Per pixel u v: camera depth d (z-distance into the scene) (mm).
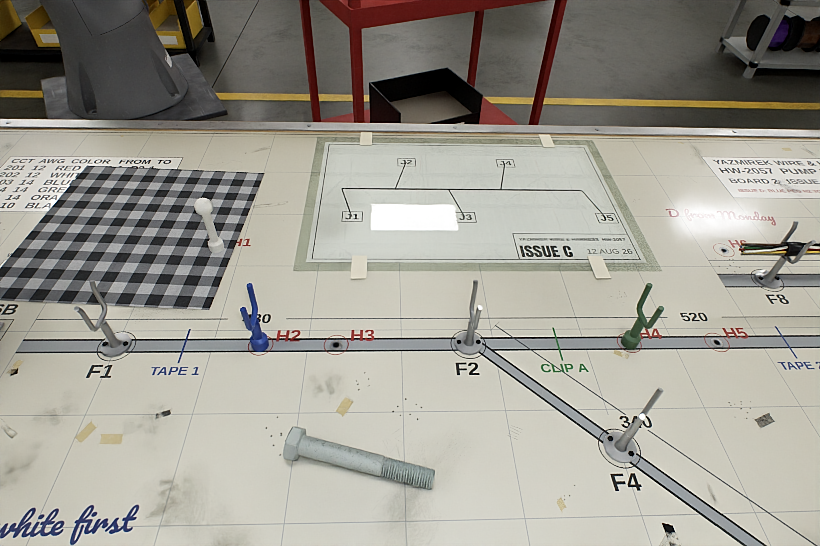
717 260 657
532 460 461
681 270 642
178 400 491
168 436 465
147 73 1022
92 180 733
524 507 431
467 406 497
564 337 561
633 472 455
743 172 804
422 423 483
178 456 453
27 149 786
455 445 468
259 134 837
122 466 444
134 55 994
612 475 453
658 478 452
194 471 444
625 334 550
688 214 723
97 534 405
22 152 780
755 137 884
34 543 399
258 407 489
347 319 569
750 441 480
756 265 653
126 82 1003
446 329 563
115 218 675
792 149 859
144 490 431
